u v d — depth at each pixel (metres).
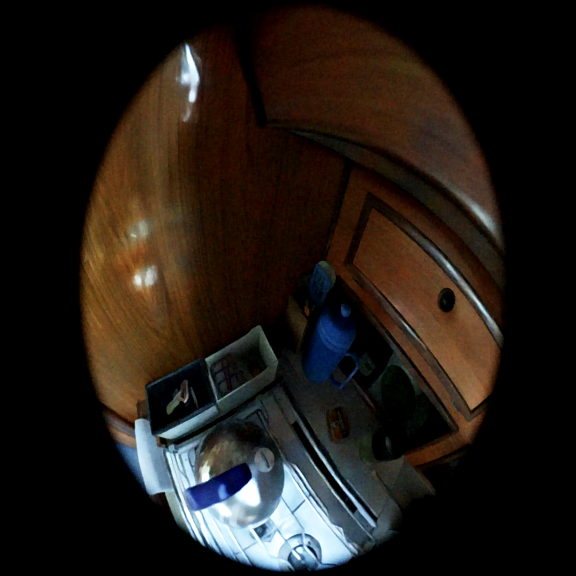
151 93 0.067
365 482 0.281
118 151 0.070
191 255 0.220
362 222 0.341
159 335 0.233
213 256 0.252
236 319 0.380
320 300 0.478
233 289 0.325
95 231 0.079
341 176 0.362
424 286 0.249
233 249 0.275
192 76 0.089
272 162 0.234
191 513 0.136
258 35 0.079
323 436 0.375
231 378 0.356
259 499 0.149
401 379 0.505
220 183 0.197
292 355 0.539
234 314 0.366
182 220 0.183
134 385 0.216
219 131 0.155
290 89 0.115
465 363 0.171
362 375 0.522
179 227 0.184
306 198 0.330
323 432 0.383
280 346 0.494
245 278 0.333
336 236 0.439
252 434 0.232
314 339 0.418
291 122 0.146
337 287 0.462
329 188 0.359
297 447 0.325
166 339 0.250
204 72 0.095
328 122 0.111
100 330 0.118
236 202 0.232
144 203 0.128
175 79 0.078
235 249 0.279
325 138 0.171
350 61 0.058
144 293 0.179
